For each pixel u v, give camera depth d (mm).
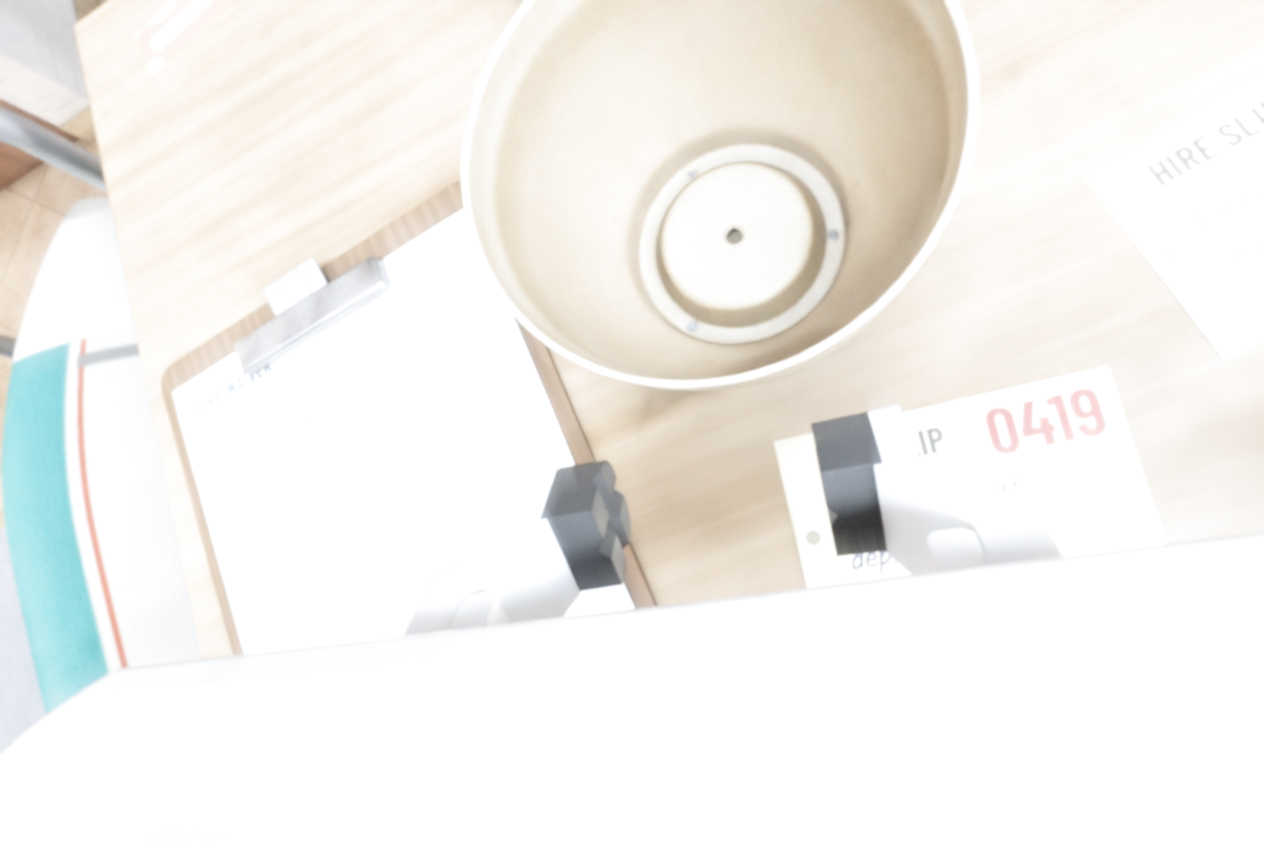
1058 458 270
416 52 384
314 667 92
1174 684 57
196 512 390
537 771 69
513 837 64
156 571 733
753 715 66
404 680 85
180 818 78
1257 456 251
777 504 299
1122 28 280
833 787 59
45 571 664
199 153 425
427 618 105
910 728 61
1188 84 271
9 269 1852
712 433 311
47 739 97
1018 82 290
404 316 361
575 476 128
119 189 442
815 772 60
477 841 65
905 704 63
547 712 74
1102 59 281
